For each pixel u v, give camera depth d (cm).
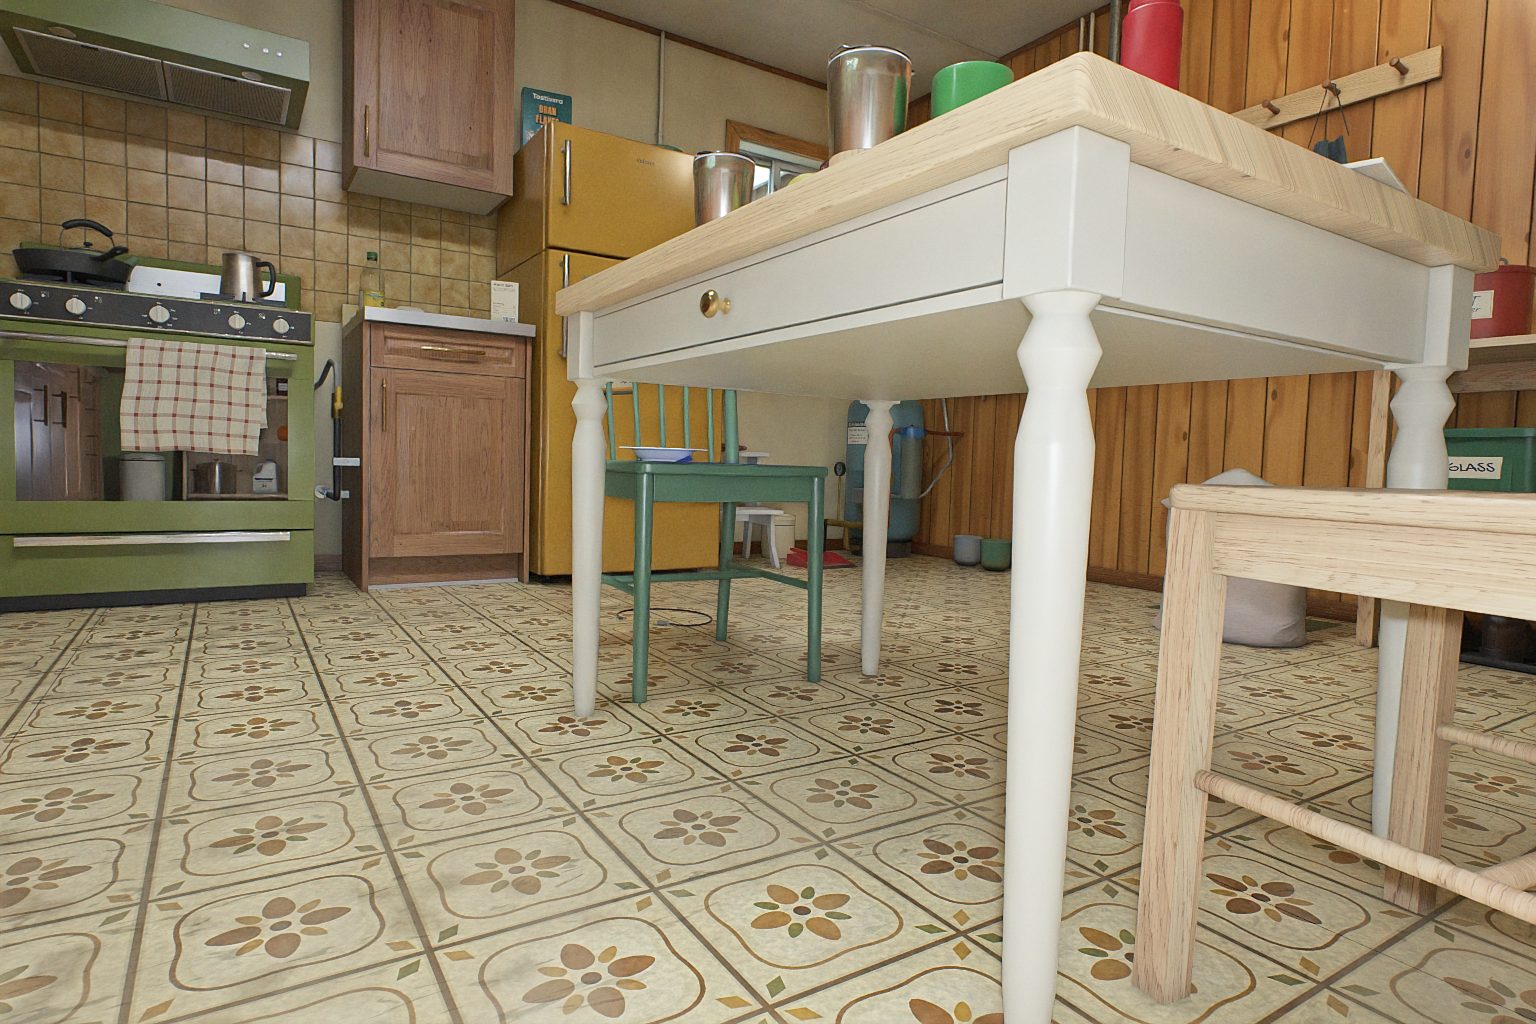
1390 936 86.2
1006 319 77.6
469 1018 69.6
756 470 167.9
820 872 96.1
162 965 75.4
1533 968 81.3
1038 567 63.9
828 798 117.3
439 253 334.4
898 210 79.3
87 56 251.0
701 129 392.4
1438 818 91.1
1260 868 100.3
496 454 294.7
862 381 140.5
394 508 277.6
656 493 160.3
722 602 215.2
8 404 218.2
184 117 287.9
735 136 400.5
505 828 105.0
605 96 366.7
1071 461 62.9
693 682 175.9
